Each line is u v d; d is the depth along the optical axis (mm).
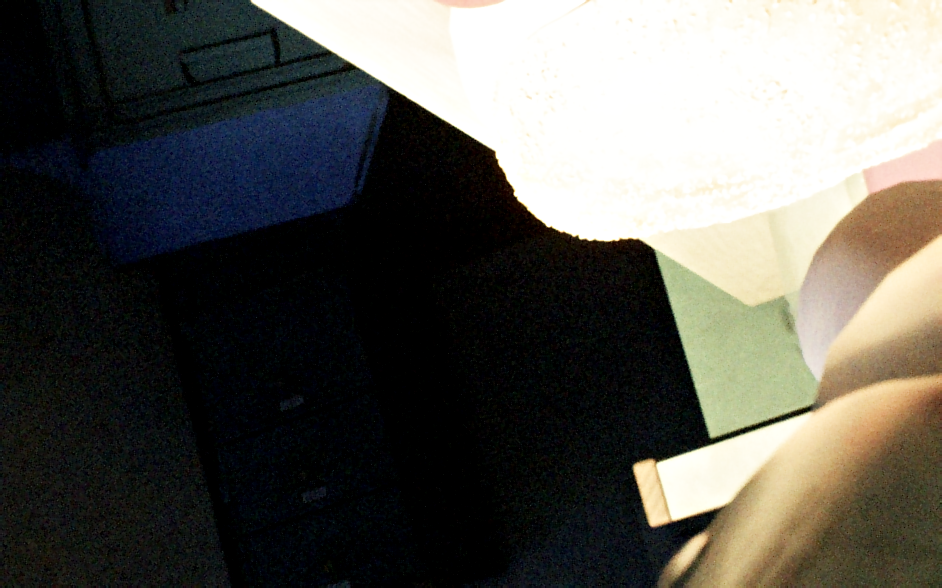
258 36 1870
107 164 1902
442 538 3786
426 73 347
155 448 2522
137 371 2543
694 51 255
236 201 2220
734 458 956
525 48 275
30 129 2644
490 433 4214
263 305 3815
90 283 2486
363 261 3844
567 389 4157
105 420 2401
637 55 258
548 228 4200
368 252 3900
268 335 3805
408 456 3723
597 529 4104
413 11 309
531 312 4203
